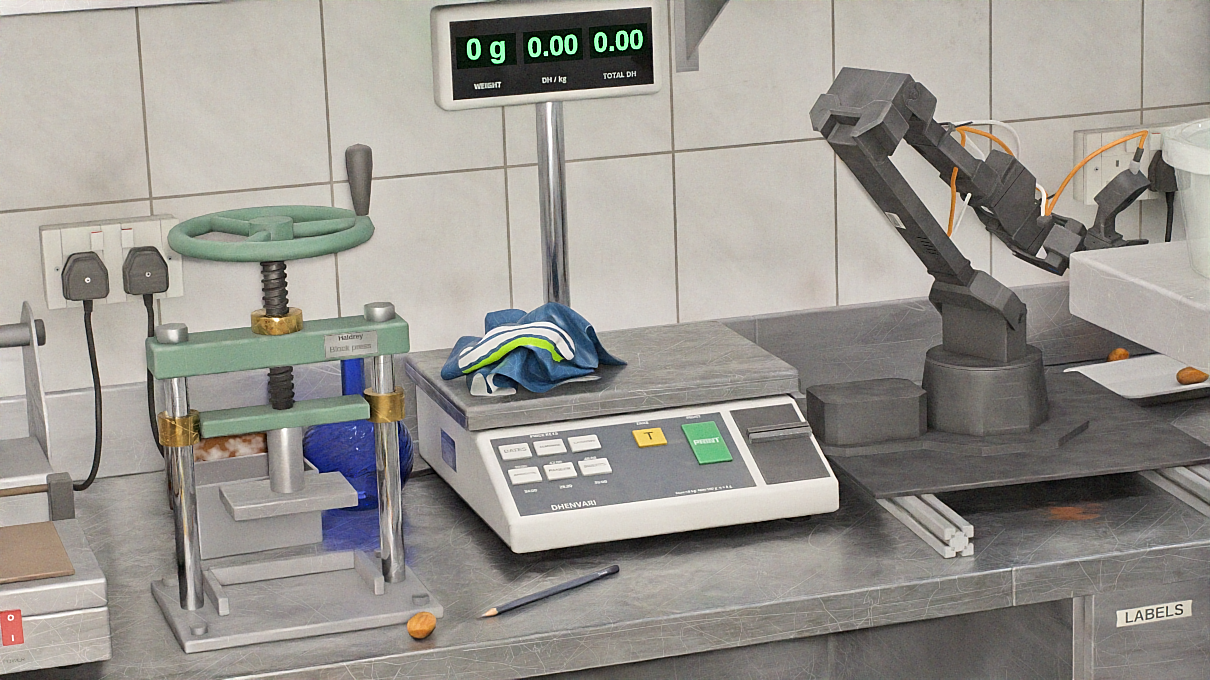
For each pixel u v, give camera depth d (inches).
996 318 115.83
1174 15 132.77
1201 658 109.14
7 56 116.36
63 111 117.56
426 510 114.35
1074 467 112.11
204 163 119.88
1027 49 130.78
